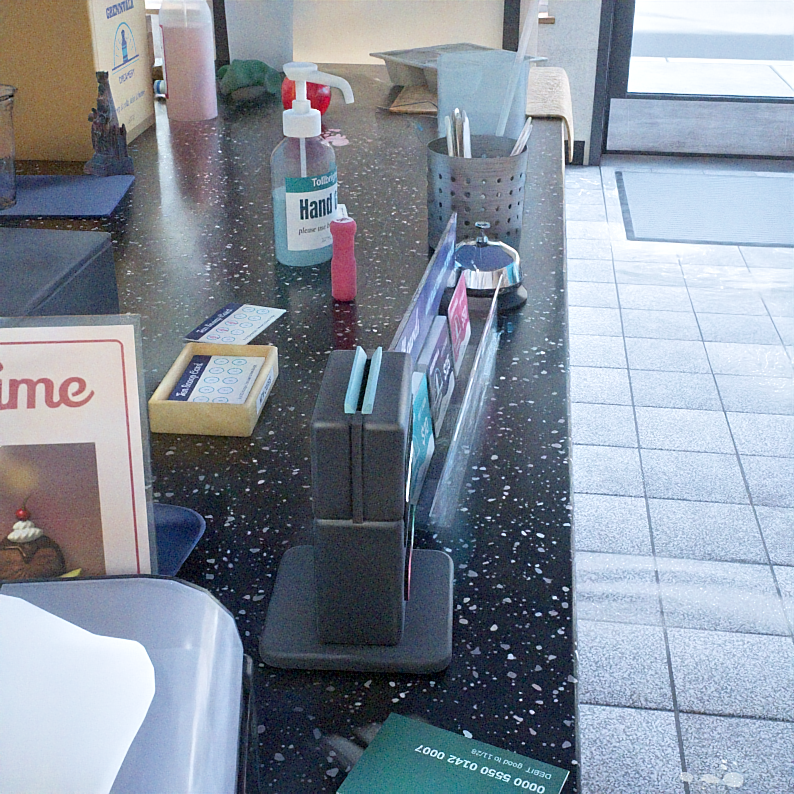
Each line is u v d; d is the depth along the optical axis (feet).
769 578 6.400
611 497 7.193
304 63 3.326
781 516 7.000
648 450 7.765
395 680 1.763
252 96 5.955
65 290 2.473
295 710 1.700
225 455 2.415
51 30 4.459
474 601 1.950
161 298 3.260
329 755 1.616
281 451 2.433
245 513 2.204
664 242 11.915
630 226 12.388
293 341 2.980
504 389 2.722
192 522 2.111
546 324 3.099
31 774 0.839
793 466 7.574
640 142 15.159
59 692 0.938
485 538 2.130
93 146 4.480
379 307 3.207
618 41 14.631
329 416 1.614
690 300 10.399
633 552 6.628
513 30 6.876
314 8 7.060
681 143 15.098
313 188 3.388
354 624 1.753
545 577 2.016
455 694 1.734
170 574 1.938
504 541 2.121
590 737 5.238
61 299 2.455
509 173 3.498
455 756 1.611
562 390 2.719
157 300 3.245
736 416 8.243
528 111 5.590
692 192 13.637
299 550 2.019
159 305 3.209
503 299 3.178
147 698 0.949
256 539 2.121
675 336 9.603
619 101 14.958
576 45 14.219
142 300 3.244
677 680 5.604
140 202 4.147
